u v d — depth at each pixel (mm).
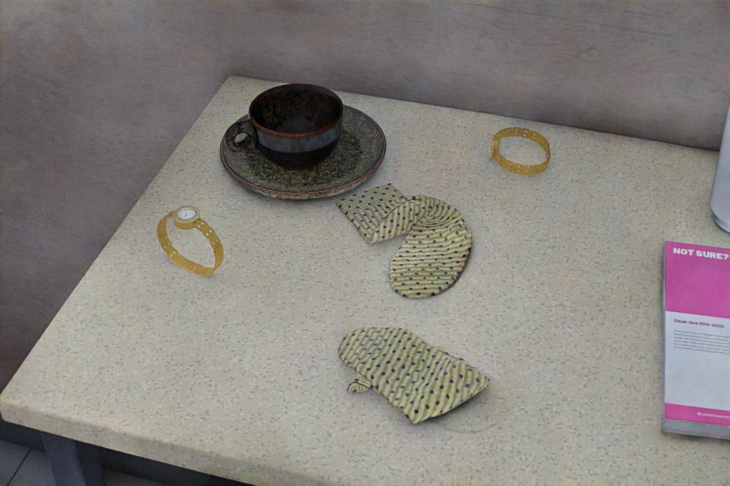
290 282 988
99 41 1287
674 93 1117
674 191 1082
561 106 1164
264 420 865
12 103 1383
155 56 1277
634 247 1018
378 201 1067
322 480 821
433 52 1171
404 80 1202
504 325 943
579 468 824
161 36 1258
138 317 955
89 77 1323
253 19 1211
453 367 868
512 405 874
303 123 1135
